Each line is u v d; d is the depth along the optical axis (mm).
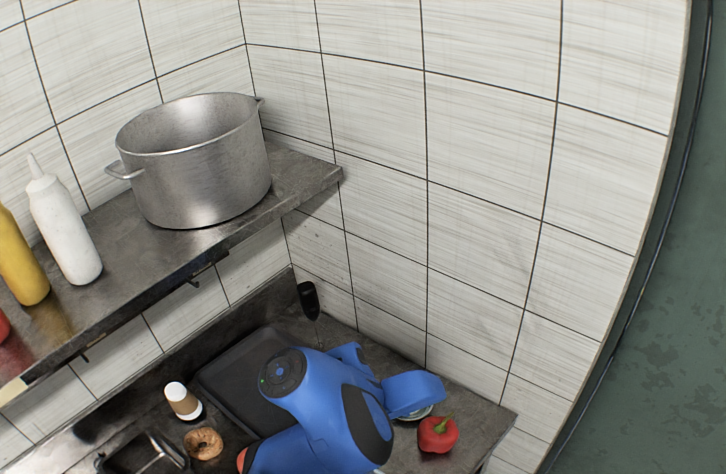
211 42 868
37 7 586
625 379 898
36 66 633
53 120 697
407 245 955
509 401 1017
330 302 1280
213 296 1134
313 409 530
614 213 623
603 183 611
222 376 1155
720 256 630
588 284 717
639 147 546
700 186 604
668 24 431
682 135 554
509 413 1009
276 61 900
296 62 867
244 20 889
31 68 628
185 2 786
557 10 516
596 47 512
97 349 928
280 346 1223
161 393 1088
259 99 821
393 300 1089
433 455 948
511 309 863
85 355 908
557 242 718
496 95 650
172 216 721
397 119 794
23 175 690
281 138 1026
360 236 1037
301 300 1092
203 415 1066
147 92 814
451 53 656
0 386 498
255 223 748
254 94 999
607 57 510
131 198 830
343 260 1130
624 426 966
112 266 681
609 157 584
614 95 532
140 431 921
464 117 707
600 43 505
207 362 1172
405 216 914
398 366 1149
